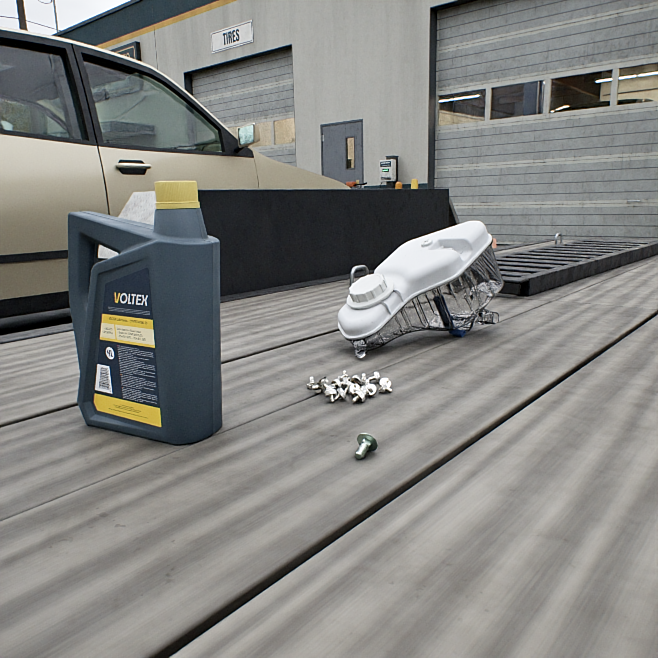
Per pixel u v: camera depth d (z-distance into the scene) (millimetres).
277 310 1455
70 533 479
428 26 9151
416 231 2426
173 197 610
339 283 1898
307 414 732
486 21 8768
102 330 680
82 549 456
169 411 648
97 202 2808
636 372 879
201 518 497
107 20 14660
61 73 2845
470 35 8965
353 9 9975
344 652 350
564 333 1124
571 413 721
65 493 554
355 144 10466
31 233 2597
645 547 445
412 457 603
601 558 433
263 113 12076
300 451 625
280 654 349
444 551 447
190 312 623
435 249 1102
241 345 1095
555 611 379
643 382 832
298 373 918
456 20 9064
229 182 3412
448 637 359
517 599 392
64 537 474
